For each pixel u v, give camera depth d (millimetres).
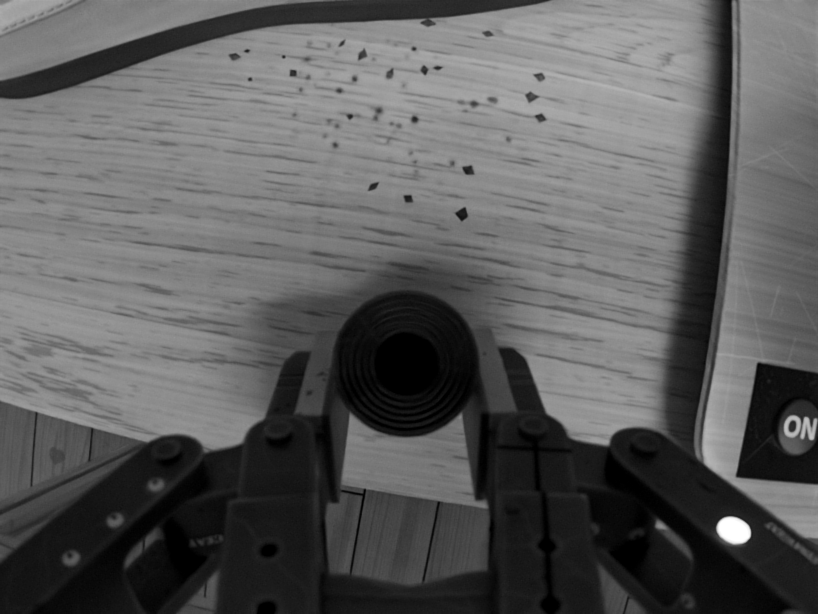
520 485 84
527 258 170
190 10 147
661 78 172
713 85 172
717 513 75
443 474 168
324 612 65
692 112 171
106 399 169
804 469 148
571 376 169
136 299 169
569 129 171
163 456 88
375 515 1009
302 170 171
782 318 150
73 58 154
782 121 151
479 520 1009
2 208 170
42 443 1012
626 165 171
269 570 64
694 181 171
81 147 171
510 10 172
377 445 168
